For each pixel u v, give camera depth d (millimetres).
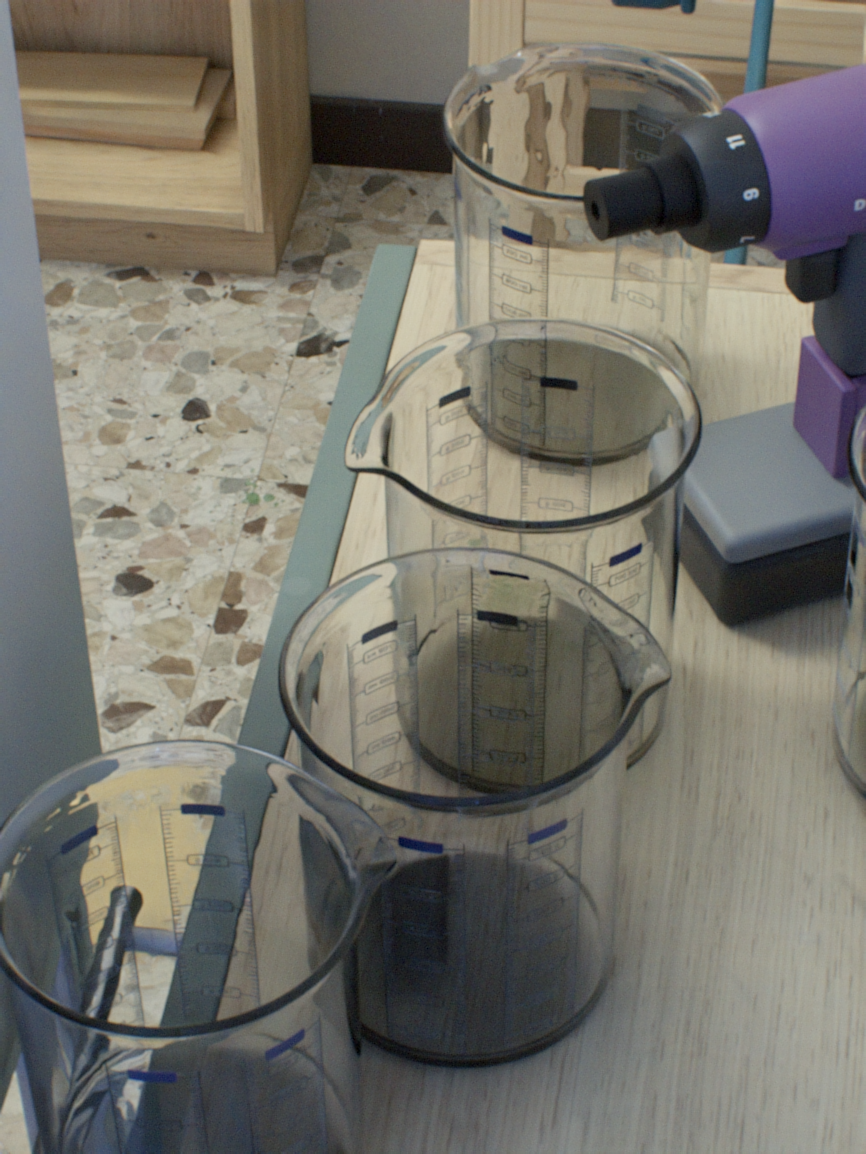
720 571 1033
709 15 2033
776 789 988
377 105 2768
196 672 2290
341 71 2758
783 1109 886
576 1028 911
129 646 2313
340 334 2617
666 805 983
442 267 1217
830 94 938
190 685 2279
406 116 2768
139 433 2515
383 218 2753
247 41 2460
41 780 1061
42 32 2744
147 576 2375
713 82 2621
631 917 946
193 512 2435
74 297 2665
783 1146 875
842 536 1040
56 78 2696
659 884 957
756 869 961
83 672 1109
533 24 2057
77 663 1098
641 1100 890
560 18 2051
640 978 926
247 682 2281
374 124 2781
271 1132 790
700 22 2037
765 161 927
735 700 1021
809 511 1028
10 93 928
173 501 2446
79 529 2421
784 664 1034
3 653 992
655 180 932
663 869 962
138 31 2728
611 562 912
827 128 930
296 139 2719
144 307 2652
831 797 985
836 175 931
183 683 2281
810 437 1049
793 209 932
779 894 952
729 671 1032
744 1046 905
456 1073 899
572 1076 897
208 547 2401
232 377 2572
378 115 2773
